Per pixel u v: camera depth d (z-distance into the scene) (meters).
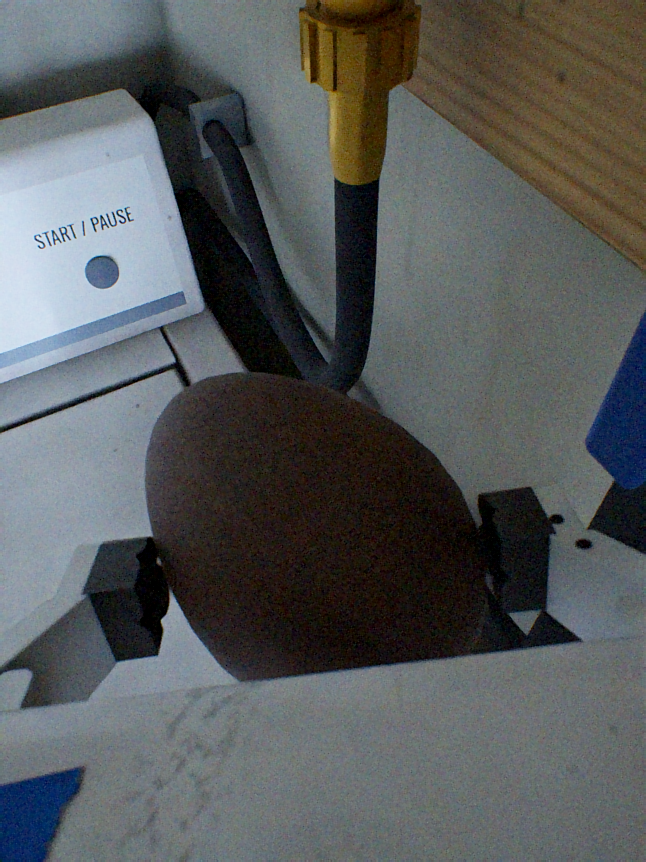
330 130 0.246
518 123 0.225
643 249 0.198
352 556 0.109
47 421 0.522
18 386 0.547
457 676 0.084
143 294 0.562
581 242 0.246
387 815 0.070
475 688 0.081
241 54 0.474
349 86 0.221
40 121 0.510
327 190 0.430
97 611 0.123
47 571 0.443
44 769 0.080
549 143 0.216
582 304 0.258
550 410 0.303
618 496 0.181
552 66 0.203
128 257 0.541
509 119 0.228
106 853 0.071
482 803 0.070
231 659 0.119
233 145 0.488
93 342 0.566
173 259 0.558
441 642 0.116
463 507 0.127
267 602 0.111
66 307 0.540
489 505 0.126
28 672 0.104
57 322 0.544
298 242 0.515
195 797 0.075
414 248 0.358
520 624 0.417
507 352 0.316
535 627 0.258
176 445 0.126
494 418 0.350
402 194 0.348
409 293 0.383
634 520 0.179
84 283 0.537
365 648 0.110
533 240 0.270
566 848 0.065
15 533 0.462
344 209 0.269
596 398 0.272
